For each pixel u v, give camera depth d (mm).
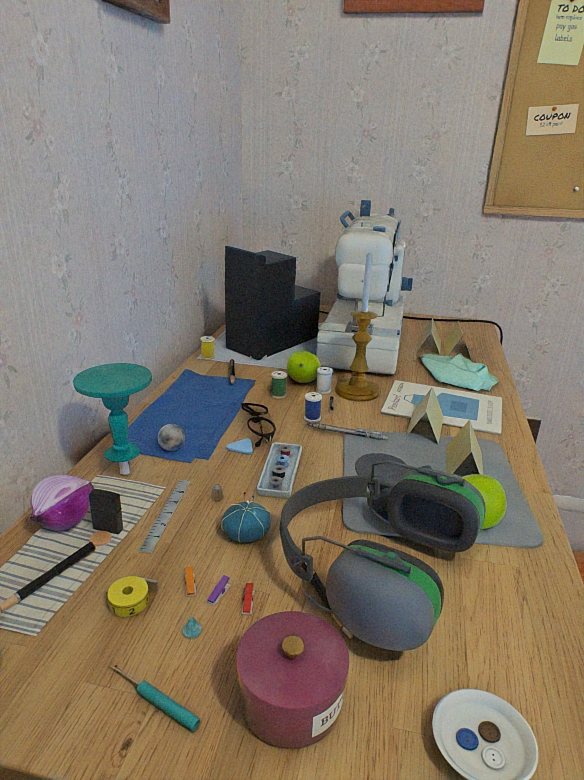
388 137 1428
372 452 885
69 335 836
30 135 702
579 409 1616
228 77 1354
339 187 1505
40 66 705
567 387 1596
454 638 570
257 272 1138
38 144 719
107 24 836
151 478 810
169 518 727
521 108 1328
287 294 1223
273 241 1606
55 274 785
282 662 469
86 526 709
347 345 1148
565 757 464
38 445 794
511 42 1289
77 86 783
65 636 558
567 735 481
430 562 669
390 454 881
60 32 734
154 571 642
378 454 876
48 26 711
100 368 777
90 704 494
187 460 853
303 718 446
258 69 1428
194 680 518
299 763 453
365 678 525
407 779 445
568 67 1275
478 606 609
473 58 1318
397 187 1473
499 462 869
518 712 479
